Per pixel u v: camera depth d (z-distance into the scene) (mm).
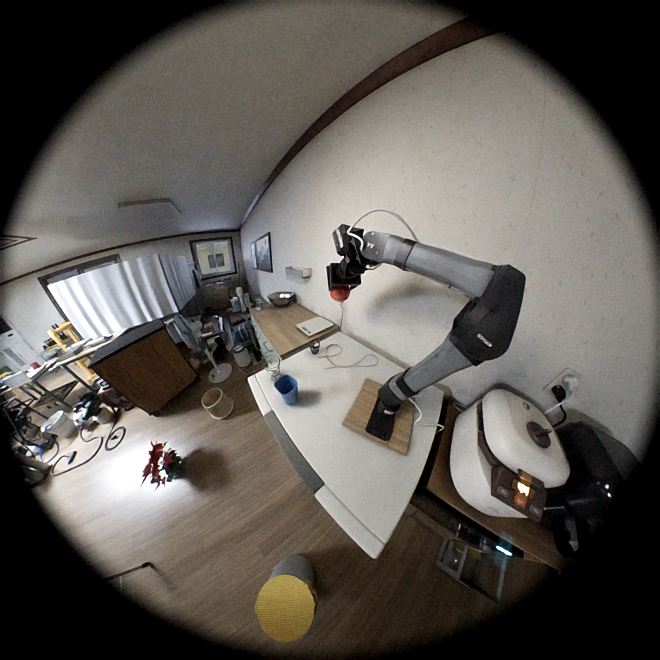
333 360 572
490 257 227
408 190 317
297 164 605
